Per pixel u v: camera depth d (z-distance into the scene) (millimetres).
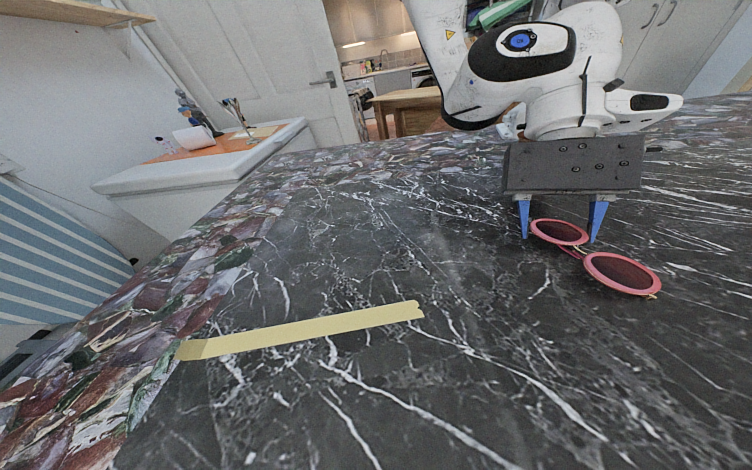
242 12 1118
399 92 1909
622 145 256
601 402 168
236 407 202
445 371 200
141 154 1115
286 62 1266
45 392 242
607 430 156
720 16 1474
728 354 180
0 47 749
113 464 182
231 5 1099
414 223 383
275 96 1407
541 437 158
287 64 1273
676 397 164
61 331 791
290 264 346
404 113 2169
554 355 197
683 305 214
